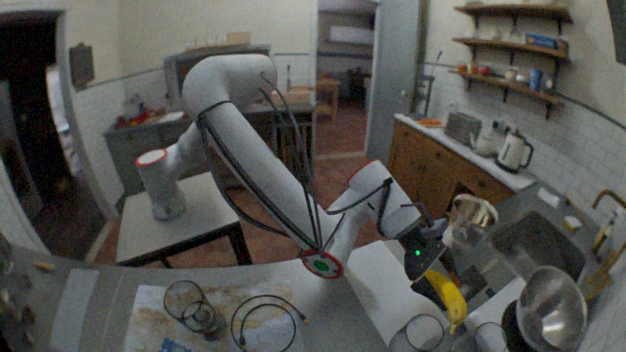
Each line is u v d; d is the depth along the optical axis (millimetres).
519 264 606
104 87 1414
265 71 435
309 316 369
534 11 572
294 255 1535
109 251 1228
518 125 996
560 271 217
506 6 708
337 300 404
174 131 1768
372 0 2089
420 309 367
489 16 979
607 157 386
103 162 1469
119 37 1484
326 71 6793
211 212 644
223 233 606
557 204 630
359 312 377
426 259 320
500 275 405
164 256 495
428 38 1679
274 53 2187
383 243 553
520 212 628
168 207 582
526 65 836
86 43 968
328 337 327
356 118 5051
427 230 303
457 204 531
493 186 969
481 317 274
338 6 4818
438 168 1438
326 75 4671
